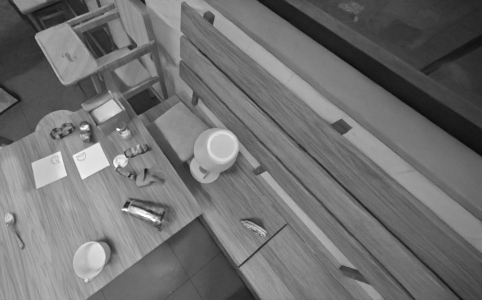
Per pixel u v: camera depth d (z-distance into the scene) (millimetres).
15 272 470
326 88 406
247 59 507
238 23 503
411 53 1948
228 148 531
